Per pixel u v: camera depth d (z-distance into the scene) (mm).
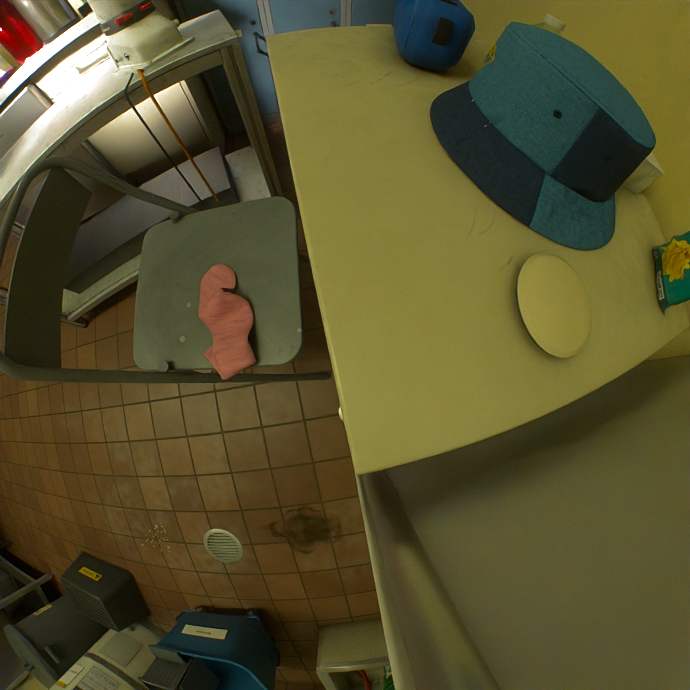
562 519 102
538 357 190
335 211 209
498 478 186
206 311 466
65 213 310
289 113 229
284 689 626
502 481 178
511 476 181
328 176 214
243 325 474
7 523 769
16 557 716
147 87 273
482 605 70
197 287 501
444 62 212
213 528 845
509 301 197
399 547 128
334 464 881
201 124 821
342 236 205
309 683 679
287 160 1058
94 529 824
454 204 209
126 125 664
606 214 179
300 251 990
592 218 182
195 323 490
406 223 207
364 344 193
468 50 263
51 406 914
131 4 138
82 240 758
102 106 268
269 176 705
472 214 208
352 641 650
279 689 623
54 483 853
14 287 221
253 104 450
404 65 246
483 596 76
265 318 489
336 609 786
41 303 282
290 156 220
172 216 504
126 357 943
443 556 116
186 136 853
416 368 190
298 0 455
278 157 1062
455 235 205
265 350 481
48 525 806
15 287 223
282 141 1077
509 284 199
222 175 771
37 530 791
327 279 201
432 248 203
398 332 194
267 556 829
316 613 782
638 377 256
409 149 219
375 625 727
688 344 202
